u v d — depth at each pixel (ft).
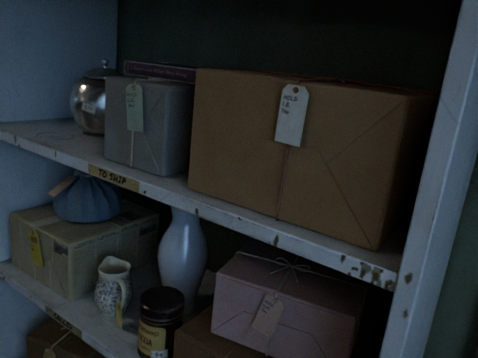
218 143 1.668
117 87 1.984
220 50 2.841
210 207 1.637
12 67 2.720
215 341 1.941
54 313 2.499
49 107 3.000
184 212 2.394
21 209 3.008
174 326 2.136
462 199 1.899
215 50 2.865
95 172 2.031
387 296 2.439
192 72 1.979
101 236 2.692
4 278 2.824
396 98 1.248
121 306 2.326
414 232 1.188
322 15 2.389
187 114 1.970
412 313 1.233
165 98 1.831
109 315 2.483
